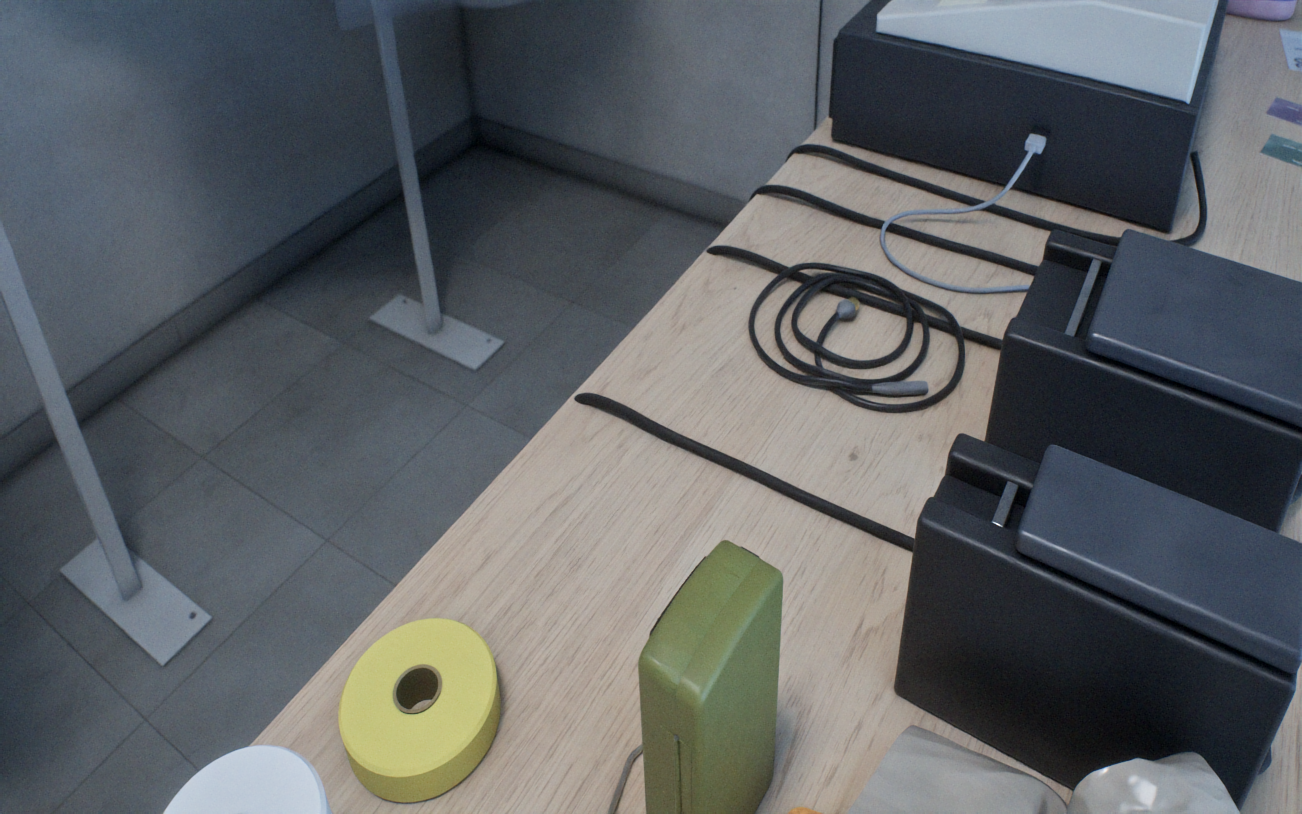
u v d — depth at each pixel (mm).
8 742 1667
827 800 494
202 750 1650
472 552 627
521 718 536
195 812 409
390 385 2365
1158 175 854
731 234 903
